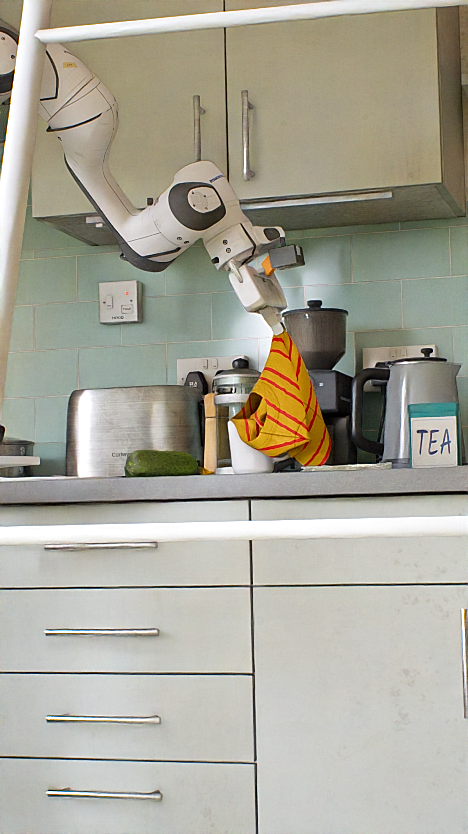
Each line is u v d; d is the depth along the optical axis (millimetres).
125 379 3180
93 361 3204
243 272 2466
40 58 706
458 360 2982
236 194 2807
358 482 2400
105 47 2902
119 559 2550
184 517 2522
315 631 2445
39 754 2569
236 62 2823
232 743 2473
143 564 2537
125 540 498
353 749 2415
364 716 2414
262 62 2809
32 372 3243
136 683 2527
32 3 715
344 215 2965
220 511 2505
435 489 2365
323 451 2517
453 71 2909
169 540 495
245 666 2475
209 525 492
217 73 2833
